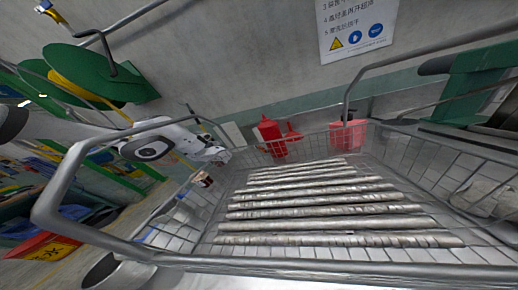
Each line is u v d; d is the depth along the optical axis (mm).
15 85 1216
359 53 541
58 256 1173
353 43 521
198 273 197
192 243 247
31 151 1170
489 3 433
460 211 181
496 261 136
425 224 167
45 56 396
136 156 294
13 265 1271
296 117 682
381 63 156
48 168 1335
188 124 846
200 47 567
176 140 353
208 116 796
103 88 506
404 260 154
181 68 628
